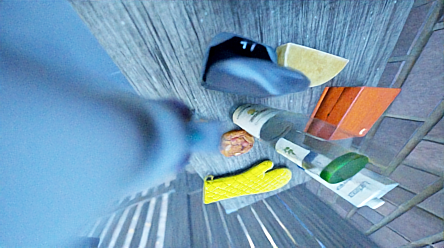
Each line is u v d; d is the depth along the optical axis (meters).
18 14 0.132
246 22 0.162
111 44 0.138
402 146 0.335
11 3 0.128
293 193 0.907
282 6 0.164
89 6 0.121
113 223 1.003
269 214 0.817
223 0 0.145
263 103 0.237
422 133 0.296
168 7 0.136
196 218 0.899
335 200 0.673
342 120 0.237
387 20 0.218
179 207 0.979
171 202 1.066
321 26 0.192
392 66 0.286
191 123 0.055
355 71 0.259
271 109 0.142
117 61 0.147
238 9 0.153
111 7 0.125
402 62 0.272
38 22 0.139
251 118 0.150
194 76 0.179
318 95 0.265
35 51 0.149
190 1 0.138
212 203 0.980
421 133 0.298
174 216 0.920
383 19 0.215
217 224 0.831
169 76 0.170
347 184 0.280
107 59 0.170
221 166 0.298
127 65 0.152
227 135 0.235
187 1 0.137
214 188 0.292
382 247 0.541
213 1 0.143
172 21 0.142
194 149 0.055
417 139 0.308
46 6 0.135
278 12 0.167
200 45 0.162
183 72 0.172
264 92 0.085
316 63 0.191
